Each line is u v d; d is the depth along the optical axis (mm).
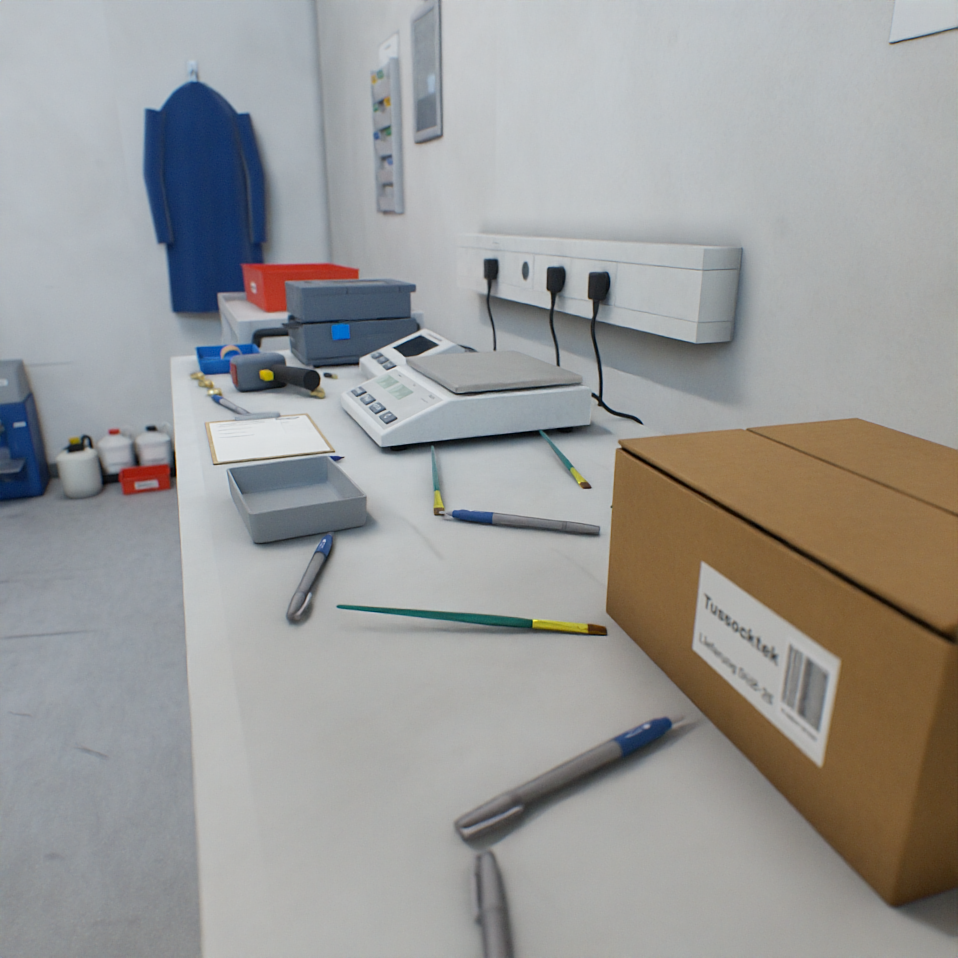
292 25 3394
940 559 372
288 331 1939
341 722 490
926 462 519
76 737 1802
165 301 3548
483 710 502
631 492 562
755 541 427
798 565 395
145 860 1457
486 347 2001
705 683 491
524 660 559
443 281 2254
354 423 1201
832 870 379
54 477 3595
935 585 346
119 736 1806
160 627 2285
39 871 1433
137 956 1268
